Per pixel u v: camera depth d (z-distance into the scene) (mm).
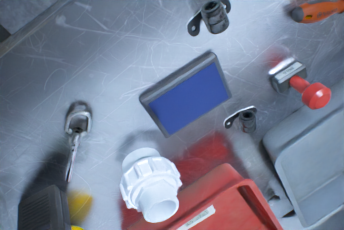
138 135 399
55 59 297
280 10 366
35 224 350
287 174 615
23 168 359
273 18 370
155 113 370
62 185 400
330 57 454
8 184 365
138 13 301
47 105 323
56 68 302
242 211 636
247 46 380
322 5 359
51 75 305
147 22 310
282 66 426
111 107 356
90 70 318
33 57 287
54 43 287
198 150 465
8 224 404
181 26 328
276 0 355
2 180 358
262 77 424
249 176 570
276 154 468
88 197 433
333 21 412
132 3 293
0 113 308
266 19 366
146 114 383
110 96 346
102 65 320
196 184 500
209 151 477
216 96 392
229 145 488
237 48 376
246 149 513
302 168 624
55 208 360
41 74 300
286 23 382
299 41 410
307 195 713
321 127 449
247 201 618
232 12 342
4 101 302
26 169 362
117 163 415
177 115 386
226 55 376
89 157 389
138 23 307
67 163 381
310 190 705
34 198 380
